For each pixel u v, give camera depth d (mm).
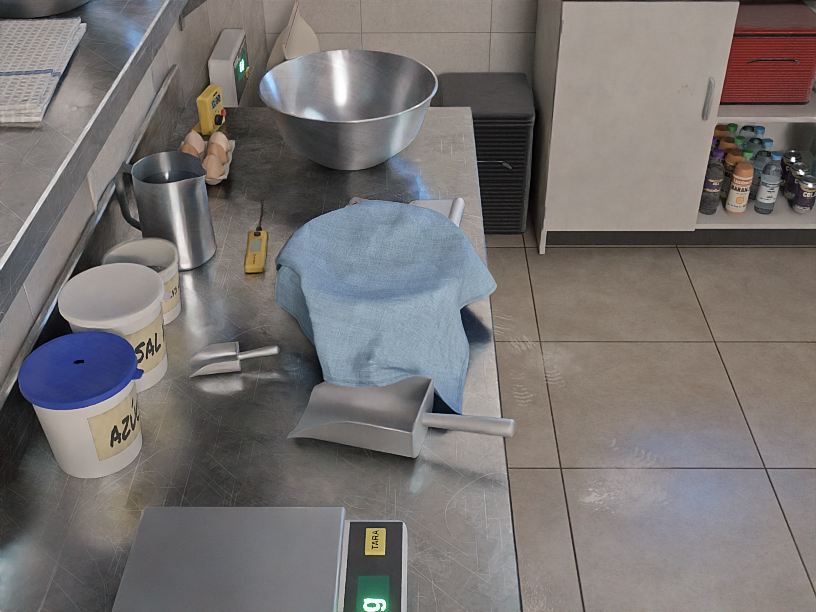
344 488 1218
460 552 1135
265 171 1898
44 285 1386
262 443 1284
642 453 2498
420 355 1369
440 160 1933
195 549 1042
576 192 3099
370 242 1494
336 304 1351
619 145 2999
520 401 2663
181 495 1210
